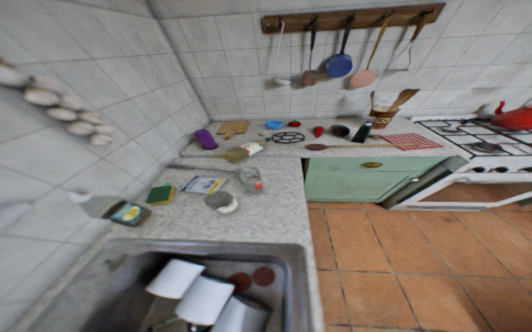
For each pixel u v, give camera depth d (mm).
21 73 312
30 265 358
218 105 1100
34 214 364
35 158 366
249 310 393
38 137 371
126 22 578
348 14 677
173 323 446
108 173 517
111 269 404
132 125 598
